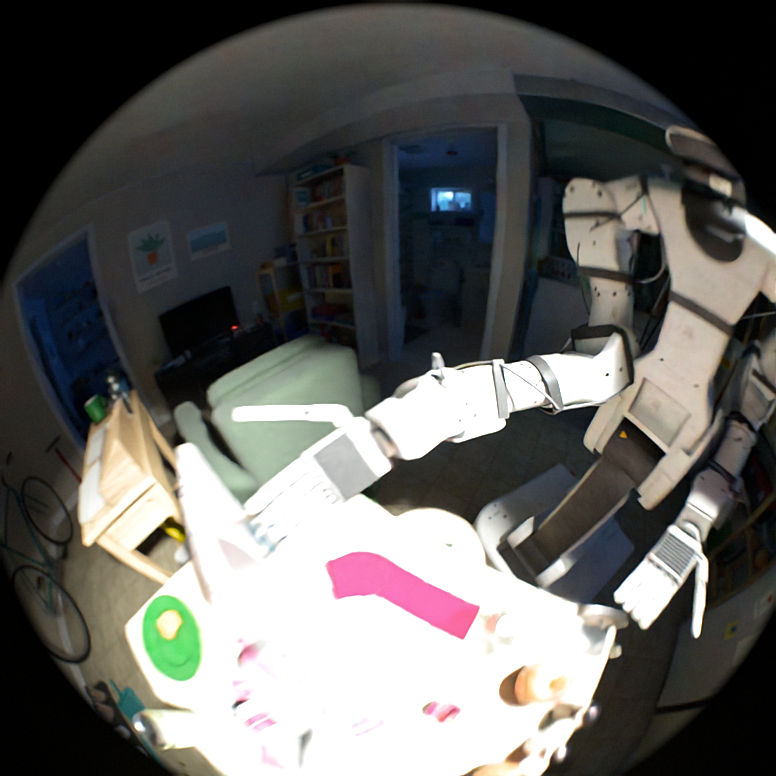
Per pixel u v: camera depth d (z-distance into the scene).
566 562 0.514
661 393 0.270
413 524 0.696
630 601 0.179
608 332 0.306
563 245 2.054
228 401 0.636
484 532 0.741
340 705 0.173
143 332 1.332
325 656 0.237
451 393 0.293
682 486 1.087
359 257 1.704
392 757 0.111
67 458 0.829
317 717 0.155
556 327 2.093
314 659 0.231
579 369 0.323
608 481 0.396
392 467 1.439
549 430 1.644
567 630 0.234
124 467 0.334
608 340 0.307
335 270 1.955
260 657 0.196
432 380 0.284
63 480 0.775
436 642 0.258
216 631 0.233
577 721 0.084
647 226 0.172
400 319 2.373
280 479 0.262
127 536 0.348
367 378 1.047
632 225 0.197
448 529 0.680
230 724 0.108
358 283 1.824
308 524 0.274
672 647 0.335
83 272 1.199
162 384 1.413
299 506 0.269
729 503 0.140
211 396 0.620
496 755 0.095
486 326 1.661
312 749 0.097
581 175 1.327
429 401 0.283
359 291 1.873
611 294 0.293
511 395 0.339
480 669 0.219
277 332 2.449
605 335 0.313
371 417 0.325
